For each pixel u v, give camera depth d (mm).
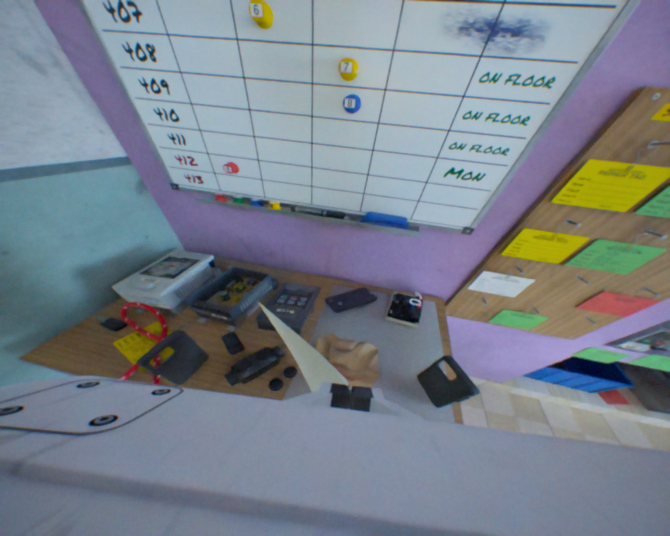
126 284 508
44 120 435
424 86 351
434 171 441
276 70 375
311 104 401
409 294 730
